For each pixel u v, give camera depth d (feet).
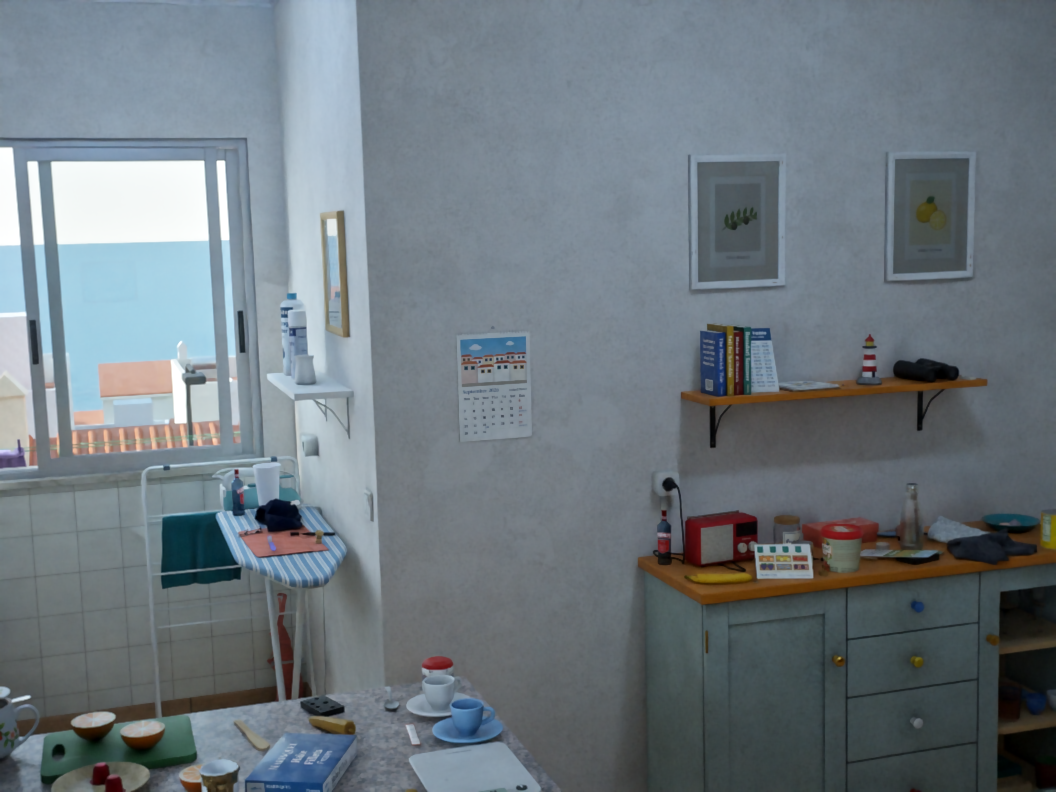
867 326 13.059
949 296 13.309
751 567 12.030
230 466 16.156
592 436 12.289
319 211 13.619
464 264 11.714
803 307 12.814
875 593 11.819
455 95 11.511
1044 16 13.260
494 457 12.014
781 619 11.574
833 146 12.708
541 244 11.914
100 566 15.889
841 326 12.969
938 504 13.563
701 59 12.182
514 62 11.639
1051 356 13.776
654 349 12.380
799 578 11.622
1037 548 12.472
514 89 11.668
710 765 11.502
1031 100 13.331
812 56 12.527
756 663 11.548
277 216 16.058
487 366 11.875
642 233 12.204
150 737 7.419
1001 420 13.679
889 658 11.946
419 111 11.430
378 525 11.756
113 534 15.891
